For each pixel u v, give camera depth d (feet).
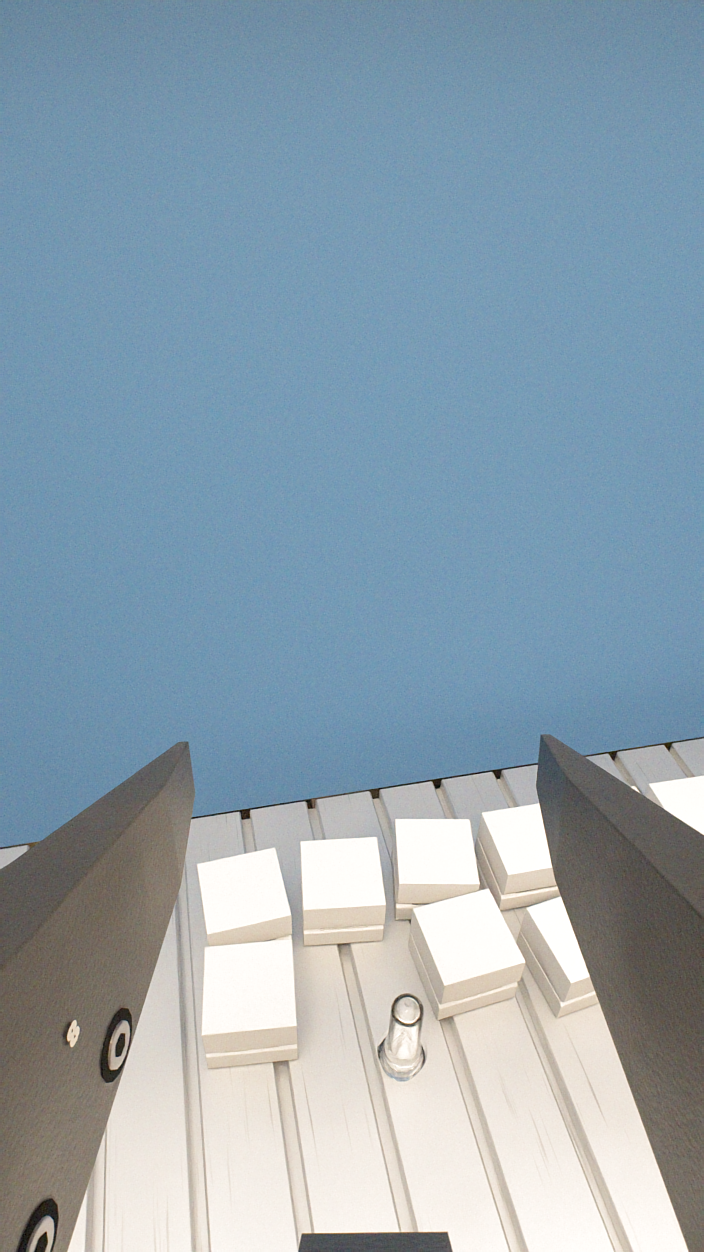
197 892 2.061
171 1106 1.658
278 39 1.200
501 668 2.148
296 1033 1.654
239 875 1.914
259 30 1.188
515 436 1.714
